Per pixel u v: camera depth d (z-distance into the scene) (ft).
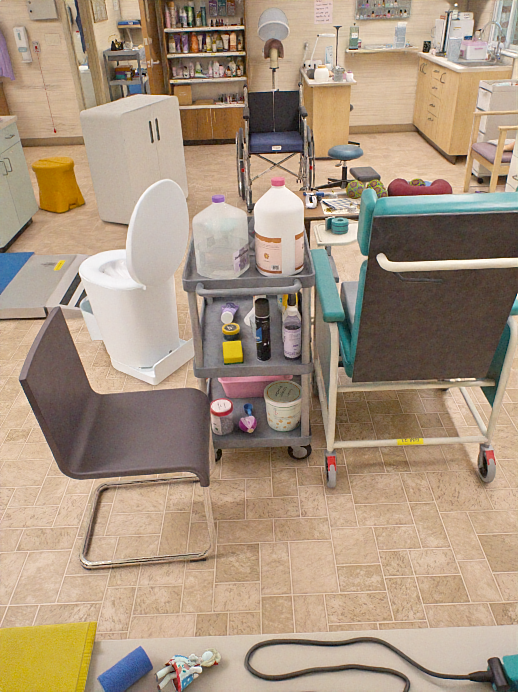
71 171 15.891
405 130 22.977
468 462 7.343
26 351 9.960
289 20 20.740
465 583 5.887
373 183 8.681
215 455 7.366
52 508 6.924
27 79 21.664
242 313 7.642
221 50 20.515
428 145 21.075
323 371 7.221
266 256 5.864
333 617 5.622
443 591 5.819
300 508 6.796
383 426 7.986
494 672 2.306
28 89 21.861
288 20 20.739
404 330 5.811
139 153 14.193
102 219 15.133
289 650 2.493
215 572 6.096
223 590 5.912
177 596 5.872
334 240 7.612
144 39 17.989
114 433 5.828
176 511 6.820
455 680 2.364
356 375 6.299
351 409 8.324
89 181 18.606
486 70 17.224
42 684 2.369
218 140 22.158
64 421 5.463
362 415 8.201
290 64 21.554
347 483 7.107
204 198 16.737
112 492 7.111
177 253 8.497
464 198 4.936
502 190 16.448
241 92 22.026
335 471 6.828
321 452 7.588
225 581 6.000
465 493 6.906
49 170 15.418
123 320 8.567
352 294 7.338
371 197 5.055
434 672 2.359
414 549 6.257
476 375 6.352
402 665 2.422
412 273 5.275
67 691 2.341
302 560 6.186
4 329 10.634
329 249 7.610
